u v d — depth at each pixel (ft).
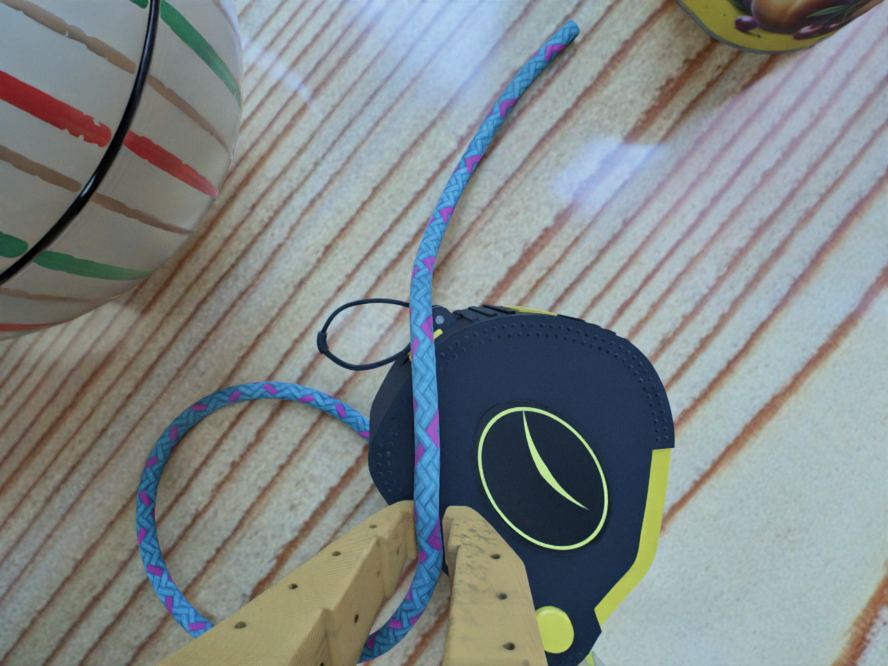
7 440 0.534
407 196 0.539
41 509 0.540
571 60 0.540
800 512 0.581
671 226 0.555
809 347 0.570
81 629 0.549
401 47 0.530
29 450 0.536
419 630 0.567
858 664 0.595
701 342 0.564
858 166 0.561
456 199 0.494
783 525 0.581
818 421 0.576
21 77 0.214
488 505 0.420
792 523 0.581
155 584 0.506
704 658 0.586
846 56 0.553
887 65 0.556
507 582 0.281
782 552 0.583
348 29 0.527
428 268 0.426
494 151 0.541
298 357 0.544
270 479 0.550
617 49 0.541
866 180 0.563
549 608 0.436
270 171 0.531
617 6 0.539
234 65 0.344
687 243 0.557
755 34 0.518
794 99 0.553
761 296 0.564
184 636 0.555
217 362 0.540
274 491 0.551
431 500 0.352
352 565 0.302
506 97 0.521
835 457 0.579
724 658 0.587
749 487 0.576
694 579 0.580
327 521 0.555
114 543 0.546
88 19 0.227
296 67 0.526
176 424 0.524
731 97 0.550
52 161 0.236
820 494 0.581
